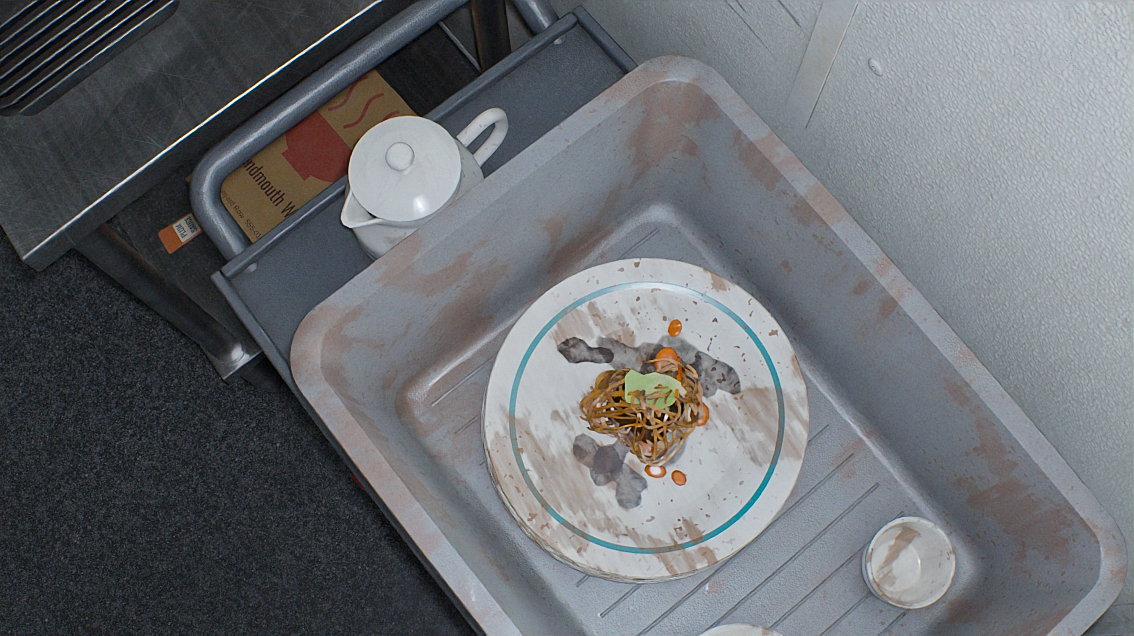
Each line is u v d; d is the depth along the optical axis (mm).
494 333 1001
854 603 931
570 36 1082
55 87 1019
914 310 816
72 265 1918
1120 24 547
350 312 827
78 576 1771
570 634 919
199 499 1803
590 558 909
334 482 1807
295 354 818
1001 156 728
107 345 1877
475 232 862
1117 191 639
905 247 941
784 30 879
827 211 838
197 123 1040
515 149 1052
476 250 885
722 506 923
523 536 953
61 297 1903
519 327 960
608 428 944
